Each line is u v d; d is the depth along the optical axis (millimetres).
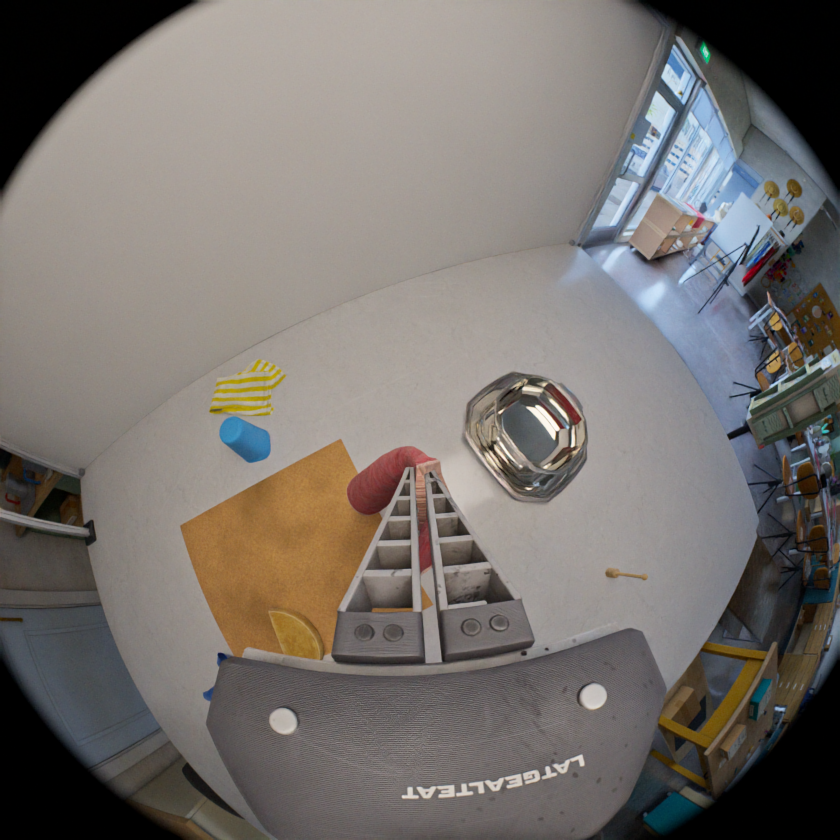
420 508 119
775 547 1151
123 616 301
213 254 334
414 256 600
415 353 576
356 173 348
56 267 118
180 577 373
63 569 495
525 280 694
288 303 531
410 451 147
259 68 107
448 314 623
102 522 376
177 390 512
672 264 2626
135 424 479
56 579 413
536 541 450
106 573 331
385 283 636
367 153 319
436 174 412
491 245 680
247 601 376
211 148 181
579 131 362
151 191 172
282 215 352
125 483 424
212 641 335
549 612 400
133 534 385
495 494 479
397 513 104
